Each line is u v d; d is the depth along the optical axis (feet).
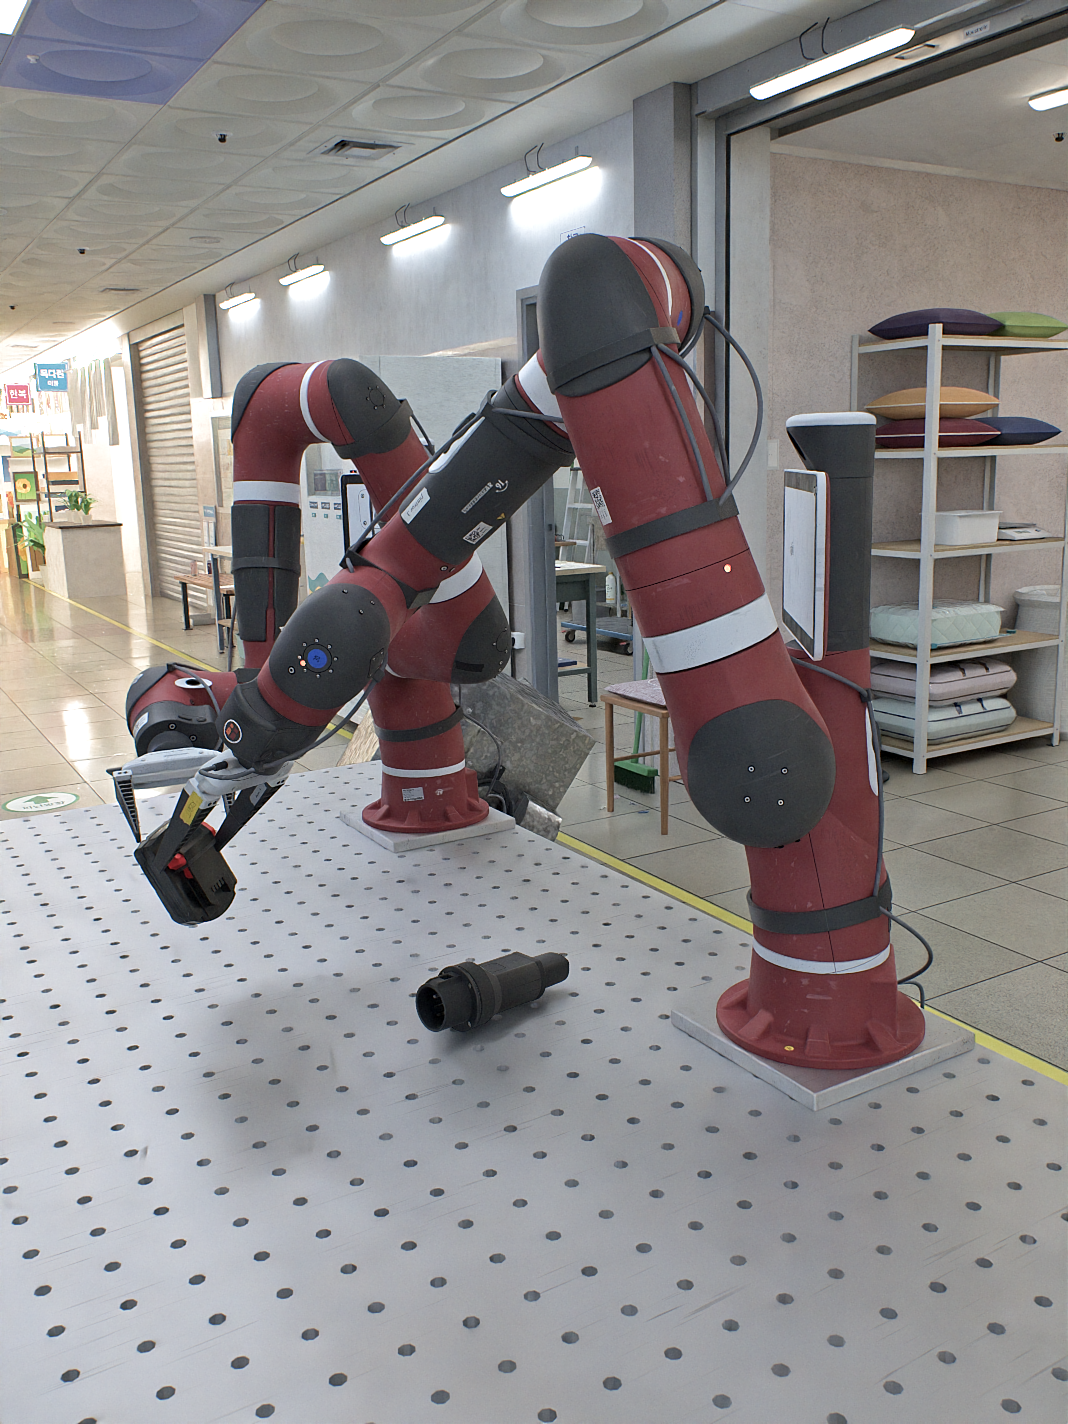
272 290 28.104
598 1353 2.739
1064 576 17.663
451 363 18.761
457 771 6.552
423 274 21.438
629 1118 3.706
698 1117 3.698
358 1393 2.640
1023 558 19.411
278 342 28.191
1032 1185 3.316
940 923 11.571
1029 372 18.800
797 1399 2.592
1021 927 11.425
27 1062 4.150
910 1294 2.903
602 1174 3.419
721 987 4.588
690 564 3.101
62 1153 3.594
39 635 33.119
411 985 4.677
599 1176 3.409
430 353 21.534
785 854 3.924
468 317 20.224
